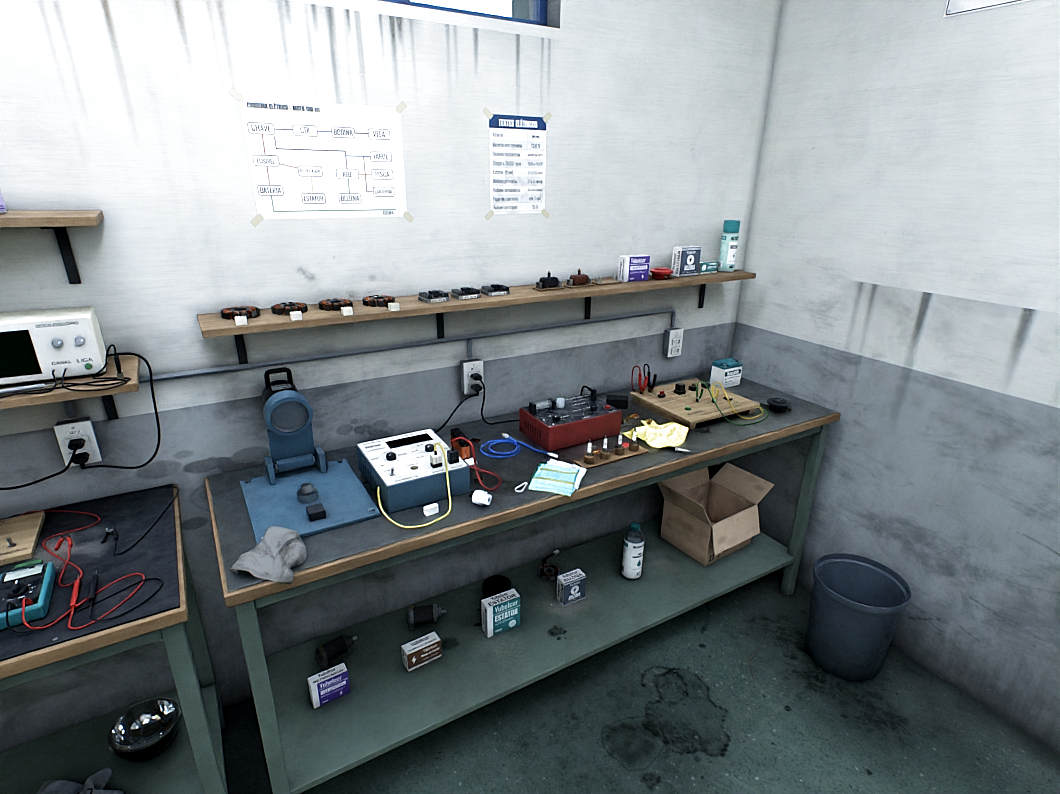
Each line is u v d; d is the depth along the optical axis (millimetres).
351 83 1644
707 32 2176
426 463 1688
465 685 1920
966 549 2082
